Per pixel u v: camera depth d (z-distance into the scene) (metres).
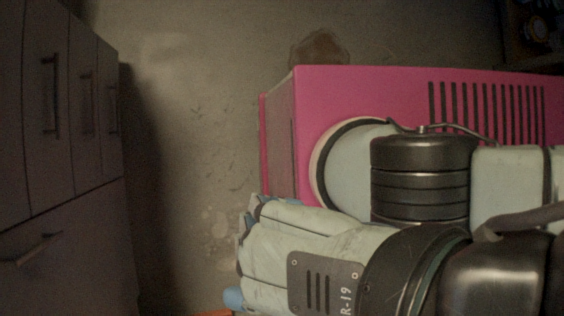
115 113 0.959
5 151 0.399
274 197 0.217
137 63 1.095
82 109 0.704
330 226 0.154
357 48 1.232
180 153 1.138
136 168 1.113
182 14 1.113
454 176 0.331
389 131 0.461
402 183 0.348
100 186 0.807
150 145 1.118
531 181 0.282
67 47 0.618
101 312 0.689
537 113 0.667
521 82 0.656
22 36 0.443
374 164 0.384
